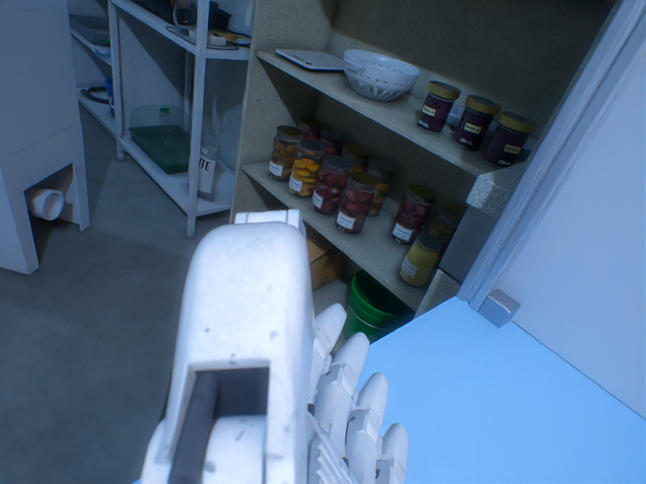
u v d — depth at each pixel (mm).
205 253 64
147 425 1078
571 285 421
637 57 323
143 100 2105
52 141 1323
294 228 72
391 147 1344
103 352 1220
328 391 156
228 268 61
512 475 321
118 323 1314
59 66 1267
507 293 473
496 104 903
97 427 1047
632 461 358
